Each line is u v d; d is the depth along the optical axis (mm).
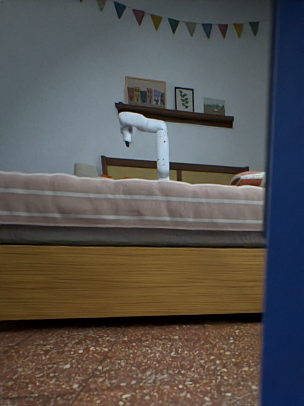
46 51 2289
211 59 2531
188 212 948
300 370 185
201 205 954
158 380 667
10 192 836
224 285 1044
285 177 179
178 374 699
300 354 183
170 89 2523
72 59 2334
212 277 1027
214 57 2532
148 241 984
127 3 2319
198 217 958
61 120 2417
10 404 560
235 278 1046
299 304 179
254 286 1069
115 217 906
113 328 1014
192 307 1040
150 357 789
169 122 2585
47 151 2451
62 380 653
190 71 2520
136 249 949
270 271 205
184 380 671
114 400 582
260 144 2795
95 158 2536
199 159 2715
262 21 2541
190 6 2408
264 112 2729
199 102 2595
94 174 2410
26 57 2274
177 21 2405
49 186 855
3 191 833
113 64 2396
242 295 1068
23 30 2231
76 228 919
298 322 182
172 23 2401
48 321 1069
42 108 2372
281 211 186
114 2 2292
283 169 180
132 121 1679
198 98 2585
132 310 997
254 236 1051
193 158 2702
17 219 850
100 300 966
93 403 570
